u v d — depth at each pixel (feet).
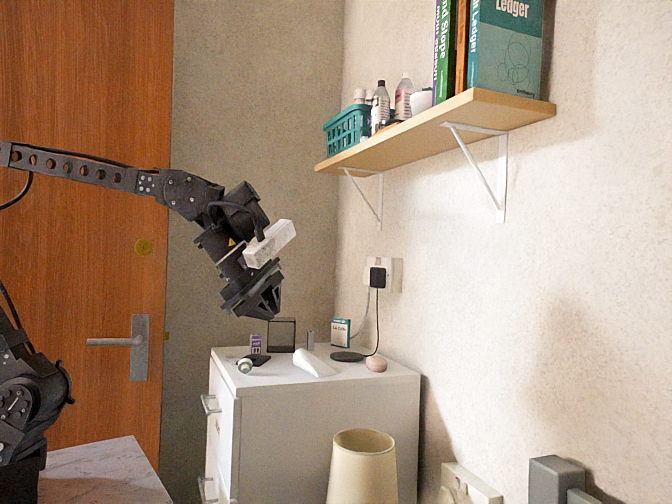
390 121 3.349
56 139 3.928
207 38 4.870
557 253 2.509
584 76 2.397
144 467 2.935
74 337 3.978
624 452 2.145
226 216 2.486
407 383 3.553
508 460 2.798
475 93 2.336
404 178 4.031
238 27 4.992
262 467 3.120
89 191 4.000
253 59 5.058
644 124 2.105
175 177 2.465
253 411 3.091
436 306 3.523
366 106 3.797
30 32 3.879
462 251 3.254
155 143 4.148
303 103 5.284
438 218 3.535
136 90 4.100
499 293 2.904
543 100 2.636
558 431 2.472
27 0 3.878
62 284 3.948
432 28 3.711
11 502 2.490
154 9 4.139
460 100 2.422
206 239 2.476
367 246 4.673
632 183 2.142
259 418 3.107
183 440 4.826
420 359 3.708
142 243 4.113
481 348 3.043
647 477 2.059
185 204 2.464
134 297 4.109
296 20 5.241
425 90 3.126
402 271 4.010
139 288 4.120
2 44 3.831
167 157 4.178
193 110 4.823
